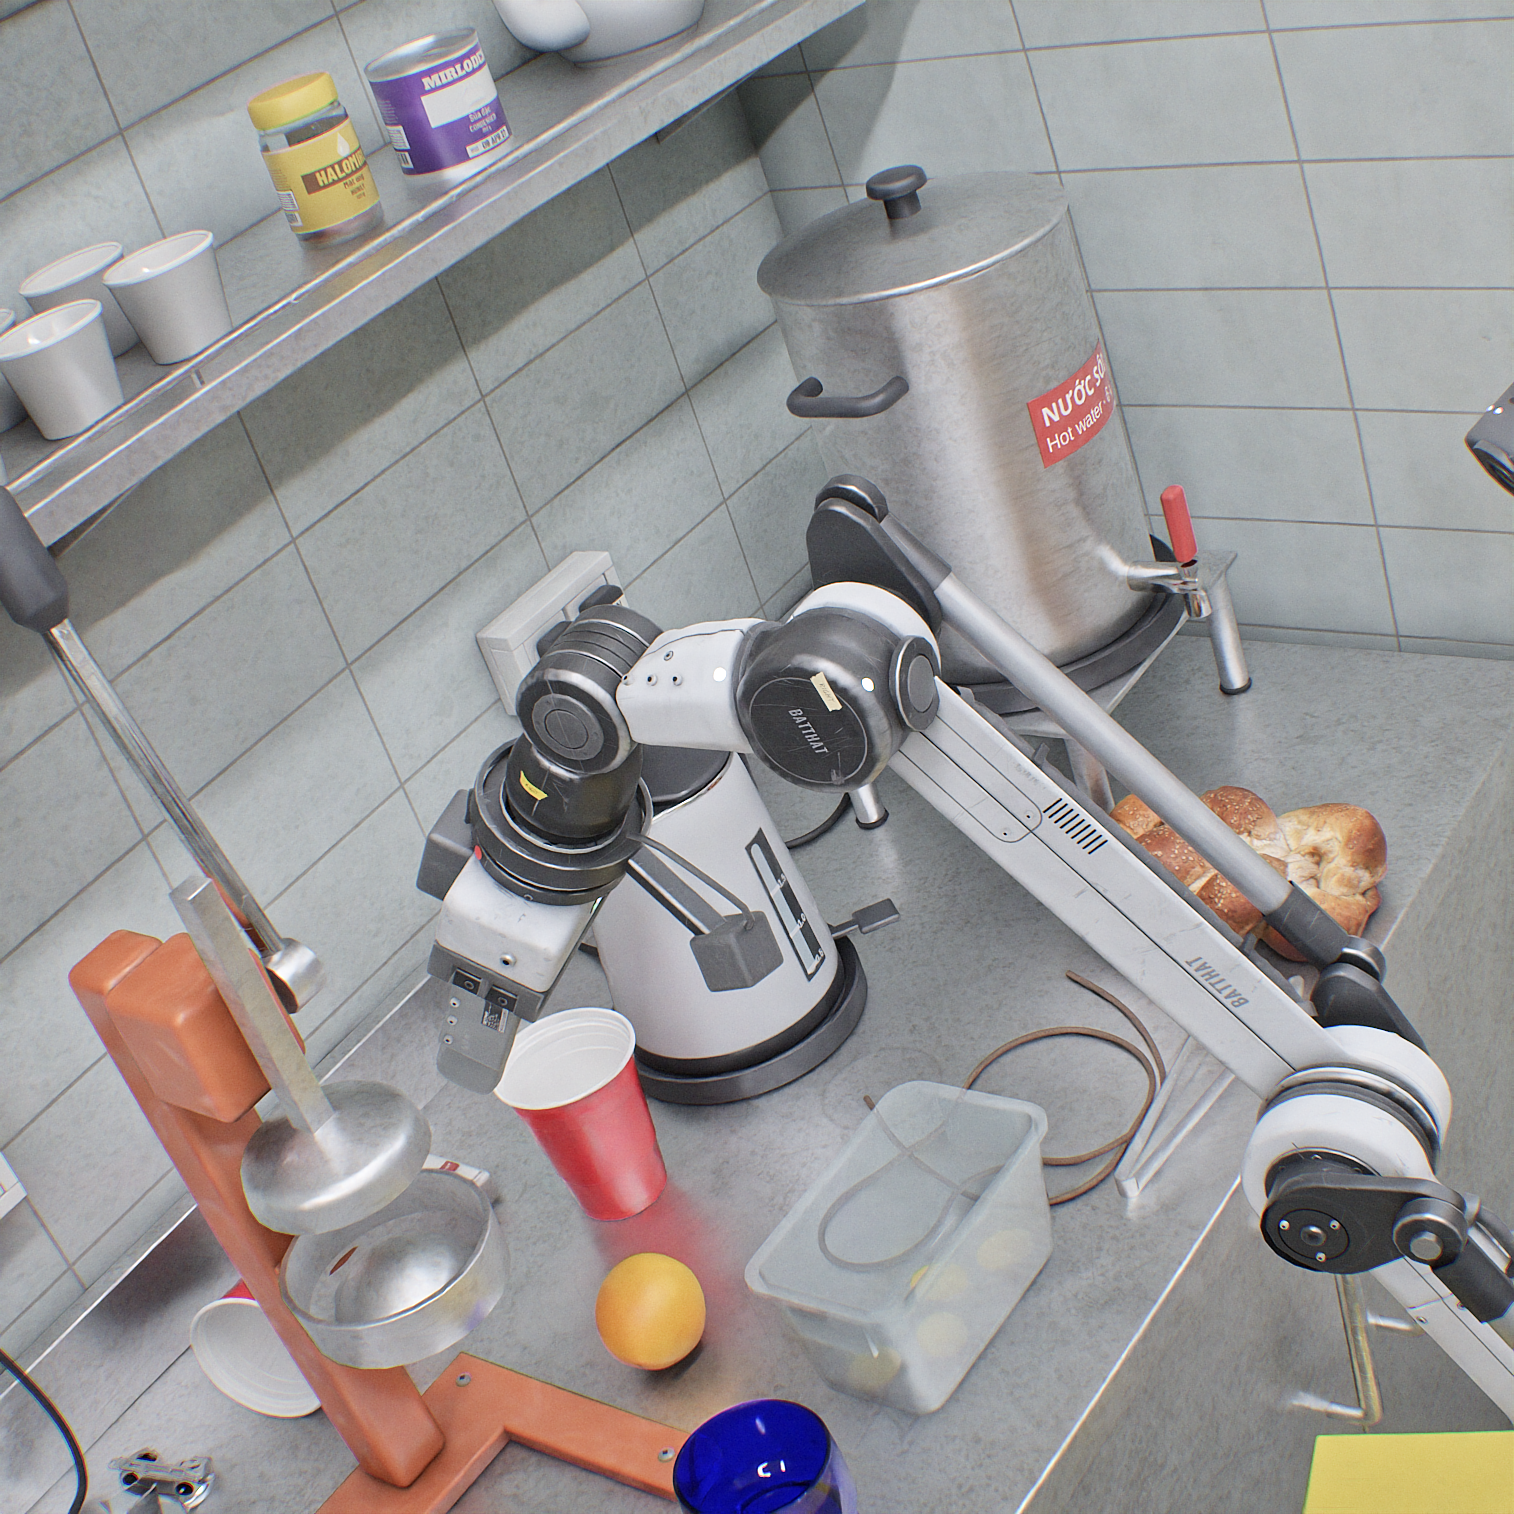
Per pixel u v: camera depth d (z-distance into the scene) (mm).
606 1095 1385
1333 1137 775
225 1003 1049
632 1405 1296
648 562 1772
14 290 1296
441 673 1610
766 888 1481
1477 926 1609
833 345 1498
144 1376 1419
